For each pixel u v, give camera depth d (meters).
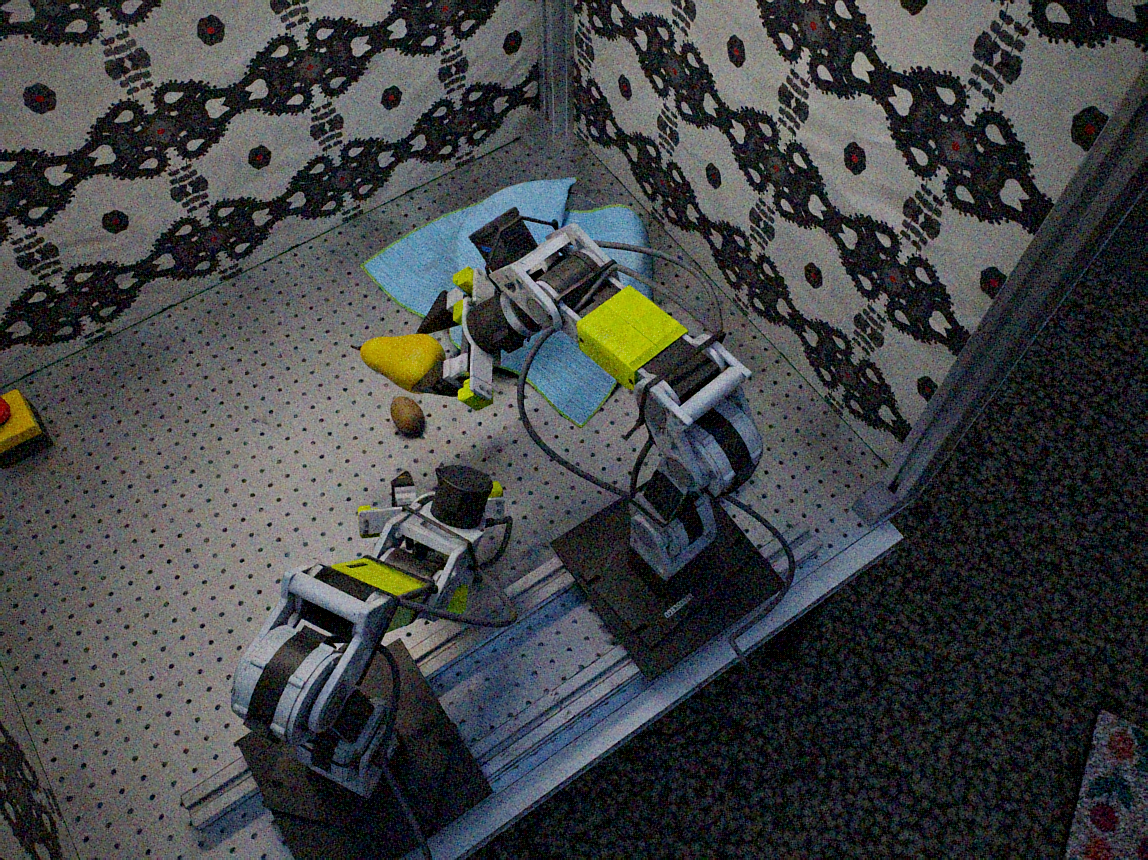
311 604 0.812
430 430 1.328
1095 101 0.777
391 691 1.110
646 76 1.321
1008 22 0.807
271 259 1.469
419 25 1.307
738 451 0.862
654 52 1.275
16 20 1.011
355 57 1.286
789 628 1.760
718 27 1.134
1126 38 0.730
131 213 1.264
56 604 1.207
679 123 1.310
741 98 1.165
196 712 1.144
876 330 1.170
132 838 1.078
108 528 1.256
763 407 1.348
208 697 1.152
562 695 1.115
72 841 1.075
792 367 1.380
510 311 0.988
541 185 1.408
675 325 0.871
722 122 1.223
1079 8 0.750
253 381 1.364
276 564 1.233
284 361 1.381
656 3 1.216
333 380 1.366
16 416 1.273
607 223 1.392
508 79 1.478
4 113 1.074
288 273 1.461
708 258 1.428
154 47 1.116
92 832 1.081
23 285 1.251
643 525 1.049
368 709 0.897
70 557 1.244
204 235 1.360
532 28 1.430
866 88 0.981
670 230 1.484
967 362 0.999
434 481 1.290
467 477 1.010
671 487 0.943
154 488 1.284
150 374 1.369
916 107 0.938
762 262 1.308
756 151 1.193
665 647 1.136
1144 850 1.741
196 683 1.160
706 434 0.857
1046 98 0.813
